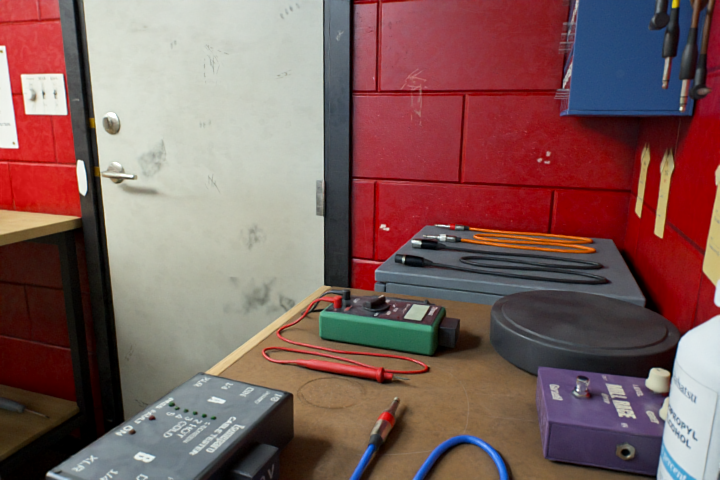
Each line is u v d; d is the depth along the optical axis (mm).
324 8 1239
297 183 1347
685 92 501
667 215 769
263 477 353
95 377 1735
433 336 588
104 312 1641
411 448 430
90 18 1450
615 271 869
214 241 1468
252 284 1456
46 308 1744
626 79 690
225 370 559
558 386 456
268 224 1400
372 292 813
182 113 1416
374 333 610
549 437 408
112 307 1646
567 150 1122
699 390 310
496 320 597
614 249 1017
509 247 1019
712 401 302
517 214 1183
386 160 1257
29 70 1559
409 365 574
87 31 1463
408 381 540
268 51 1299
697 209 627
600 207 1124
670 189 765
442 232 1153
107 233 1590
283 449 427
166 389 1643
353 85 1246
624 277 836
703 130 631
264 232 1409
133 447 354
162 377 1638
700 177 626
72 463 337
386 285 863
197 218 1471
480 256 932
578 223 1145
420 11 1162
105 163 1538
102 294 1627
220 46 1339
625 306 637
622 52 685
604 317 601
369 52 1217
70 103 1514
